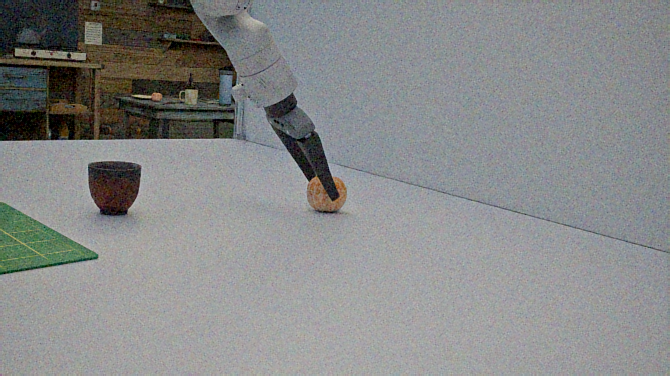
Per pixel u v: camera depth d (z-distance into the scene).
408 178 1.401
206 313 0.604
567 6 1.096
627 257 0.941
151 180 1.191
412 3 1.363
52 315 0.566
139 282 0.668
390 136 1.435
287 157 1.621
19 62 4.727
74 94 5.545
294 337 0.569
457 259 0.856
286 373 0.502
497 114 1.218
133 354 0.509
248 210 1.026
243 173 1.346
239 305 0.631
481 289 0.742
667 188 0.986
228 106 4.197
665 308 0.728
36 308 0.578
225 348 0.535
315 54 1.618
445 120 1.314
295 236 0.898
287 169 1.443
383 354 0.551
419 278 0.763
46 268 0.682
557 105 1.122
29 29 4.942
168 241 0.821
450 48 1.294
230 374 0.492
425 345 0.576
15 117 5.327
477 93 1.250
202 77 6.353
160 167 1.330
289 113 0.960
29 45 4.971
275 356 0.529
